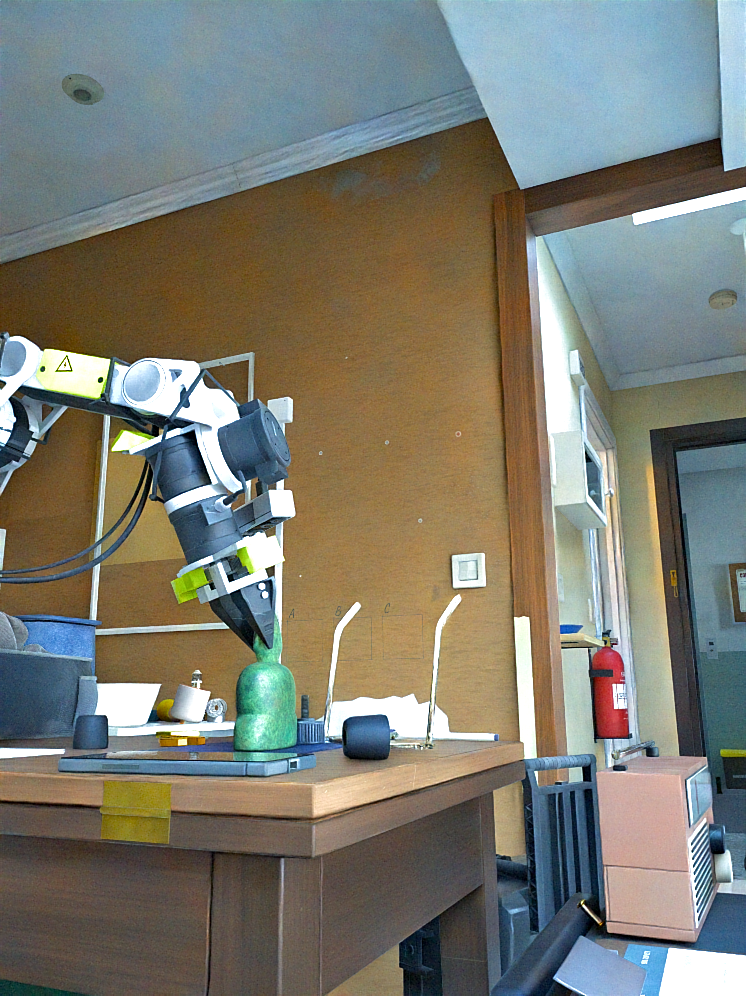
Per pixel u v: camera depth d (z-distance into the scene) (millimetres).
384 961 1898
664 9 1597
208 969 466
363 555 2140
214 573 708
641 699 3926
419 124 2323
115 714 1729
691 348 3933
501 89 1804
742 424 3986
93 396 747
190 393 711
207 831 462
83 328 2752
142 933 486
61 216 2819
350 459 2217
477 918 777
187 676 2288
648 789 610
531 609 1915
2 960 524
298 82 2216
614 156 2031
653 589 4008
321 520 2214
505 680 1918
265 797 451
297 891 470
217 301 2531
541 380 2112
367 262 2329
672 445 4136
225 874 471
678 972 515
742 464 5915
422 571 2062
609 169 2067
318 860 496
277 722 711
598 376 3903
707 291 3380
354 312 2311
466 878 738
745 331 3754
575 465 2557
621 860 609
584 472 2541
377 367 2242
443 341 2174
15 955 520
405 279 2264
